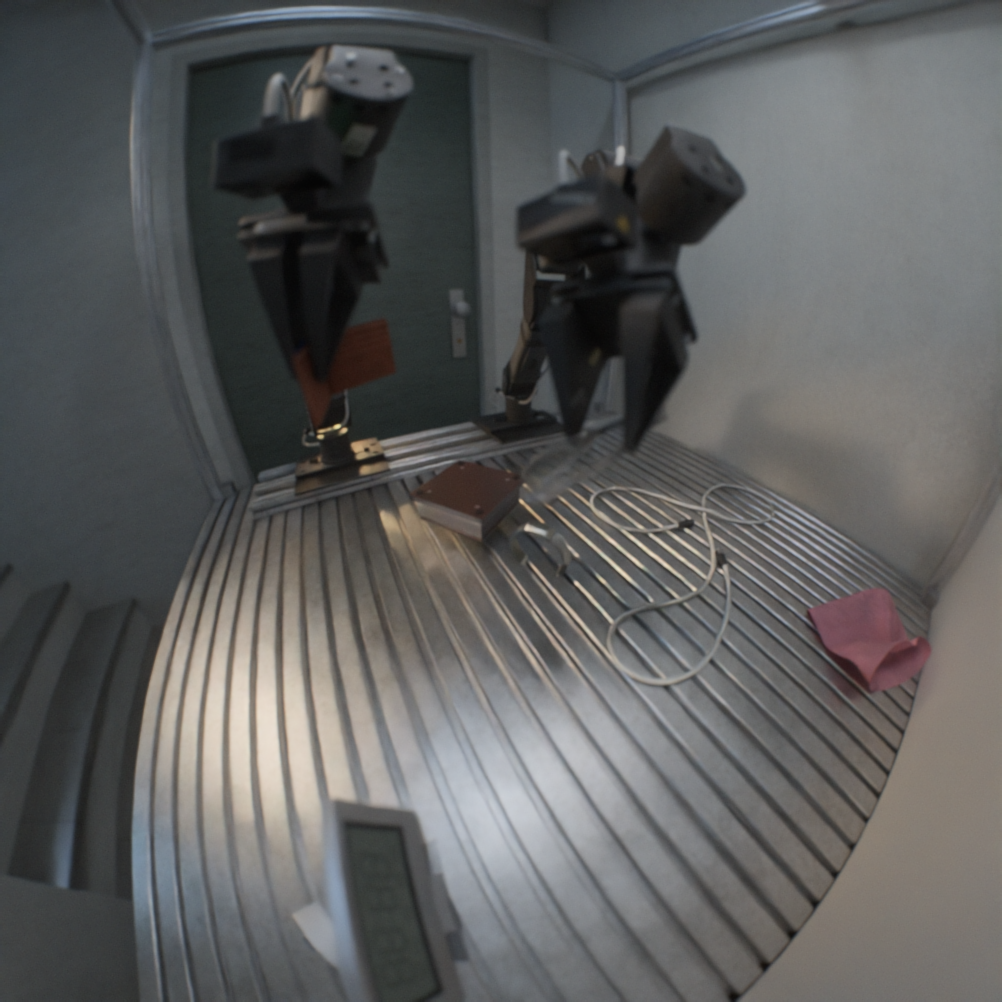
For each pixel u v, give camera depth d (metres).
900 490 0.369
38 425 0.486
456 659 0.335
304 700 0.286
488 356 1.165
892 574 0.366
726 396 0.688
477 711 0.287
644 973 0.090
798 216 0.369
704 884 0.139
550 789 0.225
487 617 0.382
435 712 0.286
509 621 0.391
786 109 0.243
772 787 0.188
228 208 0.580
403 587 0.439
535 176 0.875
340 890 0.099
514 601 0.401
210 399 0.802
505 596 0.408
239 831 0.169
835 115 0.176
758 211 0.435
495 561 0.479
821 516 0.540
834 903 0.073
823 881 0.099
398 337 1.029
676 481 0.637
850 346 0.394
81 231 0.334
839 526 0.504
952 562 0.254
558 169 0.161
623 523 0.525
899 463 0.363
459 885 0.162
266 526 0.539
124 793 0.452
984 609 0.129
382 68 0.106
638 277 0.184
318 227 0.160
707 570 0.426
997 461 0.161
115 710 0.613
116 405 0.646
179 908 0.091
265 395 0.917
